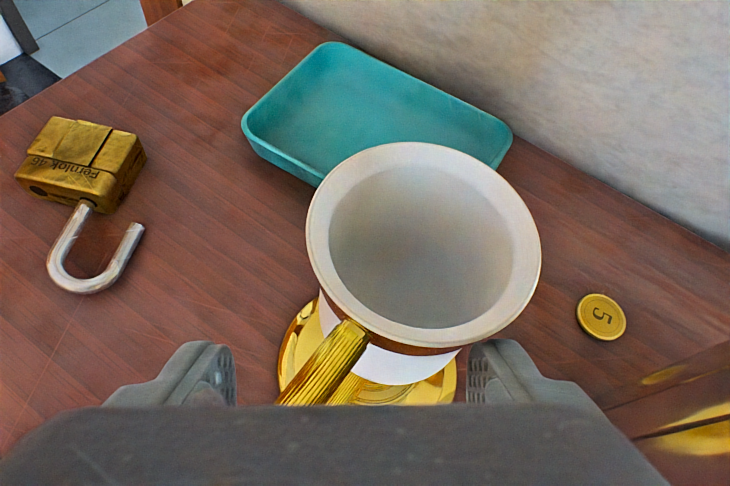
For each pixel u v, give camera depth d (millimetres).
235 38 319
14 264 225
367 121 291
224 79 299
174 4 433
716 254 273
